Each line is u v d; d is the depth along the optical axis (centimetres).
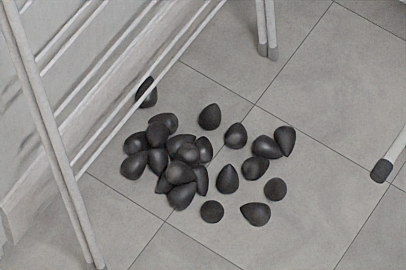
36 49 175.7
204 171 209.9
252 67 226.0
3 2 143.1
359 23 232.2
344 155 216.7
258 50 226.8
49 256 204.5
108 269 203.7
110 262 204.4
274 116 220.5
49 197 208.2
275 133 215.0
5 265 203.4
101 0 187.5
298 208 210.9
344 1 234.8
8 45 151.8
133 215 209.2
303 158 216.1
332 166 215.5
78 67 193.7
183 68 225.4
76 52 189.7
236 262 205.1
